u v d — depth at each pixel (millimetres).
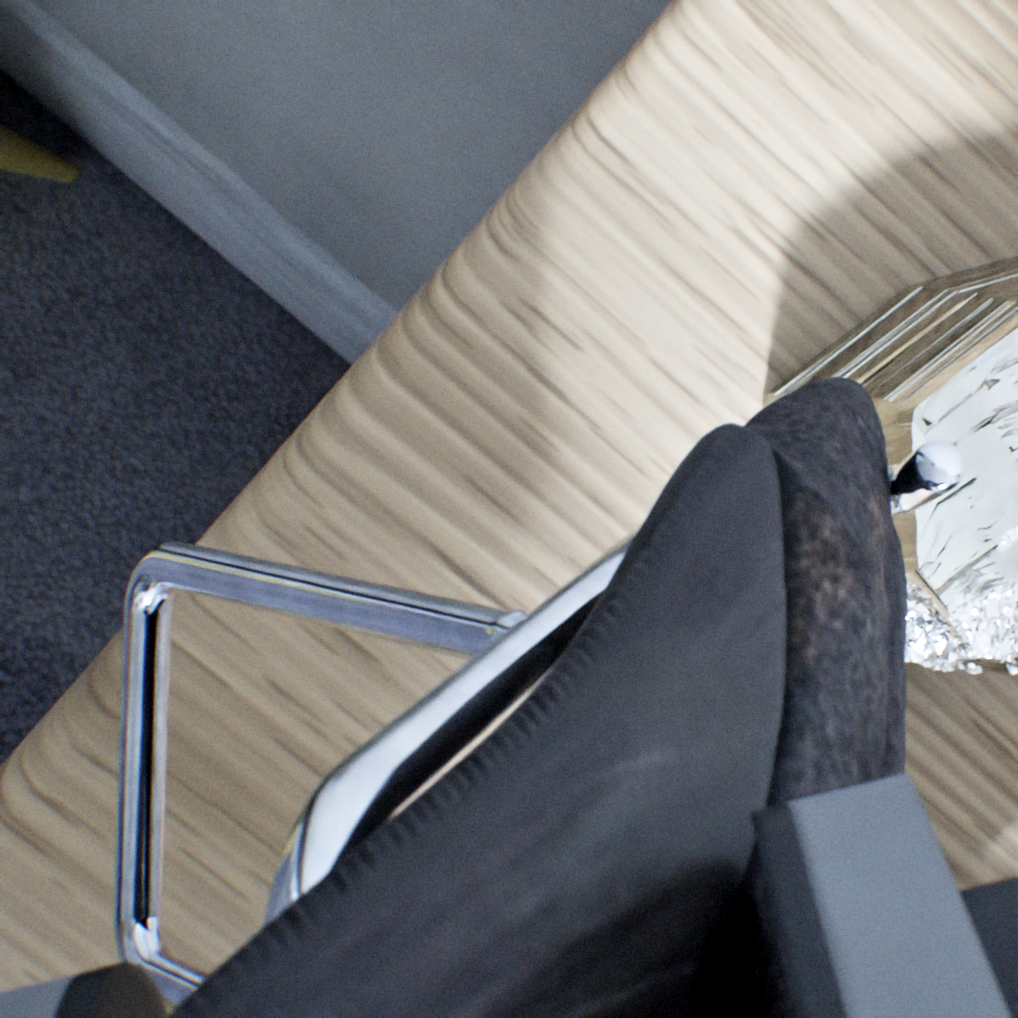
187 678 182
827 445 98
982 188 210
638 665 79
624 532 196
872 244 206
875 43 207
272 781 184
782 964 79
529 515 193
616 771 74
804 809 71
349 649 187
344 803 71
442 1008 61
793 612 87
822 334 203
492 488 192
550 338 194
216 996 55
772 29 203
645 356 197
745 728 80
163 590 124
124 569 938
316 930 59
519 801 70
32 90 925
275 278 912
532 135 530
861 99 206
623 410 196
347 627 105
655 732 77
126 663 125
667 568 84
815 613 87
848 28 206
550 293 195
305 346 970
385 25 535
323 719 186
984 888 70
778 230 202
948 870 65
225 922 182
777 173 203
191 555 119
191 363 952
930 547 168
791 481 92
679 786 77
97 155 944
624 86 199
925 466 104
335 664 186
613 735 76
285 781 184
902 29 208
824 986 60
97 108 857
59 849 178
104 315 941
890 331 193
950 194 209
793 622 86
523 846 68
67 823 178
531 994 65
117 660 181
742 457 92
